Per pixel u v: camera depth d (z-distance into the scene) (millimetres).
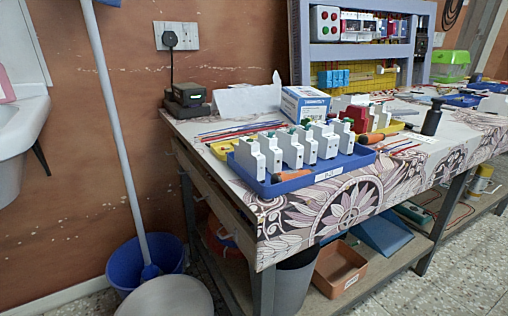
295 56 959
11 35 662
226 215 574
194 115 808
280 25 1045
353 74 1164
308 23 912
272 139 464
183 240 1224
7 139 439
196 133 690
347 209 500
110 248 1045
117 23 769
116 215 1003
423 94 1220
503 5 2190
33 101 659
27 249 886
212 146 570
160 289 664
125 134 903
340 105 858
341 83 1059
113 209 987
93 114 829
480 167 1301
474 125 790
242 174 458
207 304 646
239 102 877
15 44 672
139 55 830
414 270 1190
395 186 570
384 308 1035
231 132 691
